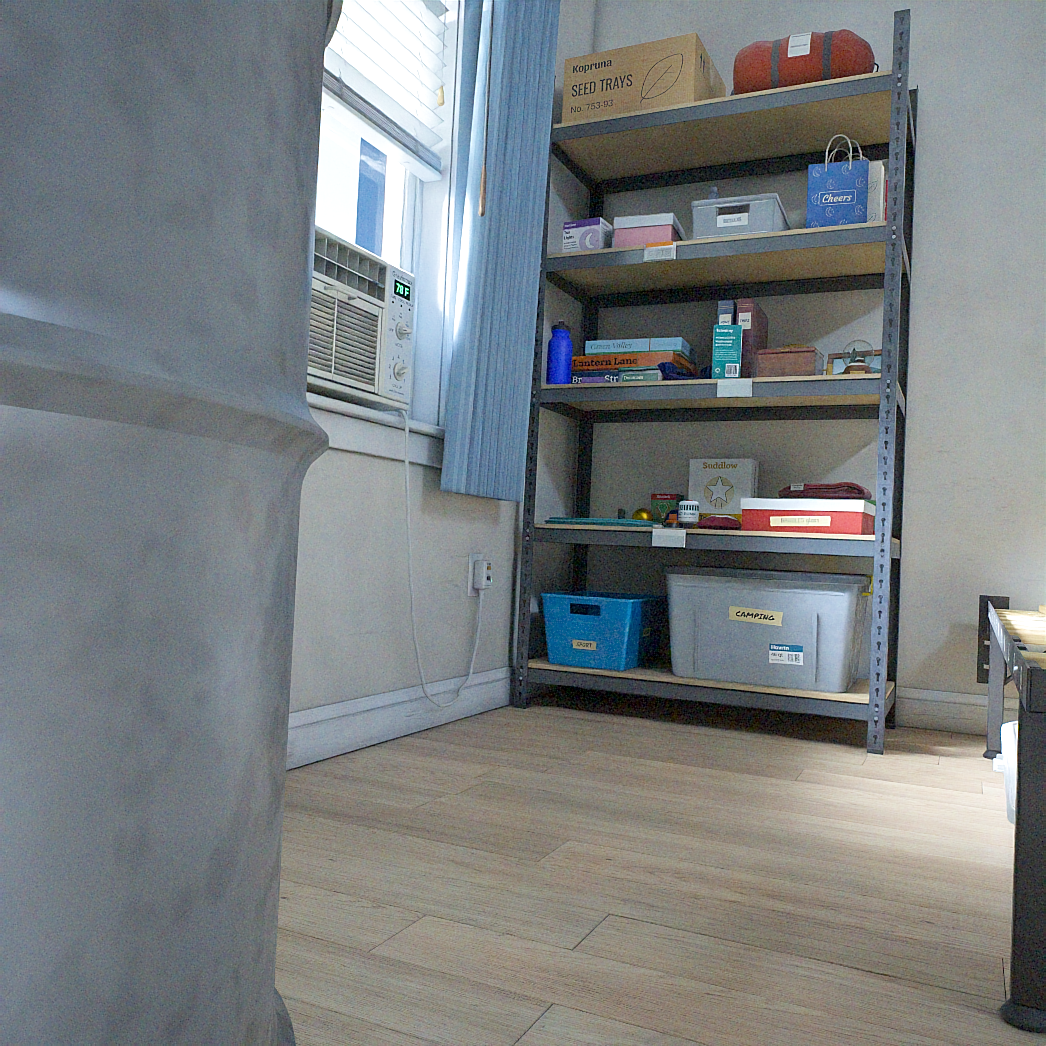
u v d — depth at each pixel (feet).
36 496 0.901
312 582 6.327
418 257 7.857
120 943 0.995
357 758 6.536
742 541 8.068
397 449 7.121
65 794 0.933
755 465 9.196
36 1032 0.913
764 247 8.102
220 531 1.126
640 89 8.834
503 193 7.746
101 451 0.956
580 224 9.048
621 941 3.685
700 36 10.043
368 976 3.282
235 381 1.116
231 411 1.079
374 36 7.037
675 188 10.085
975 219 8.817
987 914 4.150
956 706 8.658
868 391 7.686
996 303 8.709
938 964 3.603
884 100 8.171
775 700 7.890
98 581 0.958
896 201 7.650
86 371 0.897
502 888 4.186
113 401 0.943
